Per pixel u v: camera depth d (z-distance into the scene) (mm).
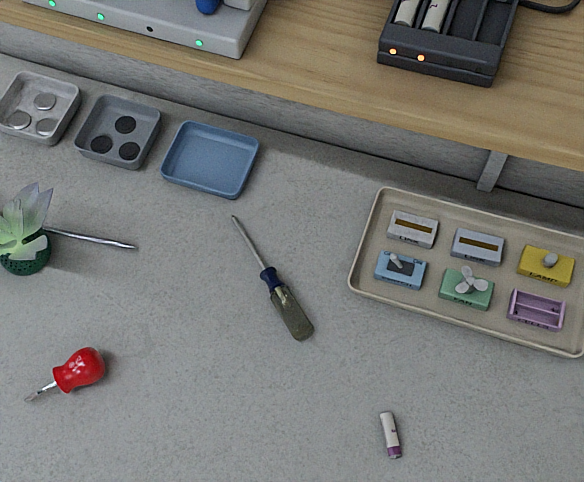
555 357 813
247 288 870
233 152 958
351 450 776
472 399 796
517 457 766
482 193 914
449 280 838
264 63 552
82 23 578
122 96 1014
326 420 792
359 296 858
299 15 572
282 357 828
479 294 828
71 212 931
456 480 758
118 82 1022
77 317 863
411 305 844
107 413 808
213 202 928
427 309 842
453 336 829
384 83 537
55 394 822
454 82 534
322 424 790
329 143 968
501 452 769
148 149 959
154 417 803
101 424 803
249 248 895
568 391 795
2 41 1038
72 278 888
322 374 816
